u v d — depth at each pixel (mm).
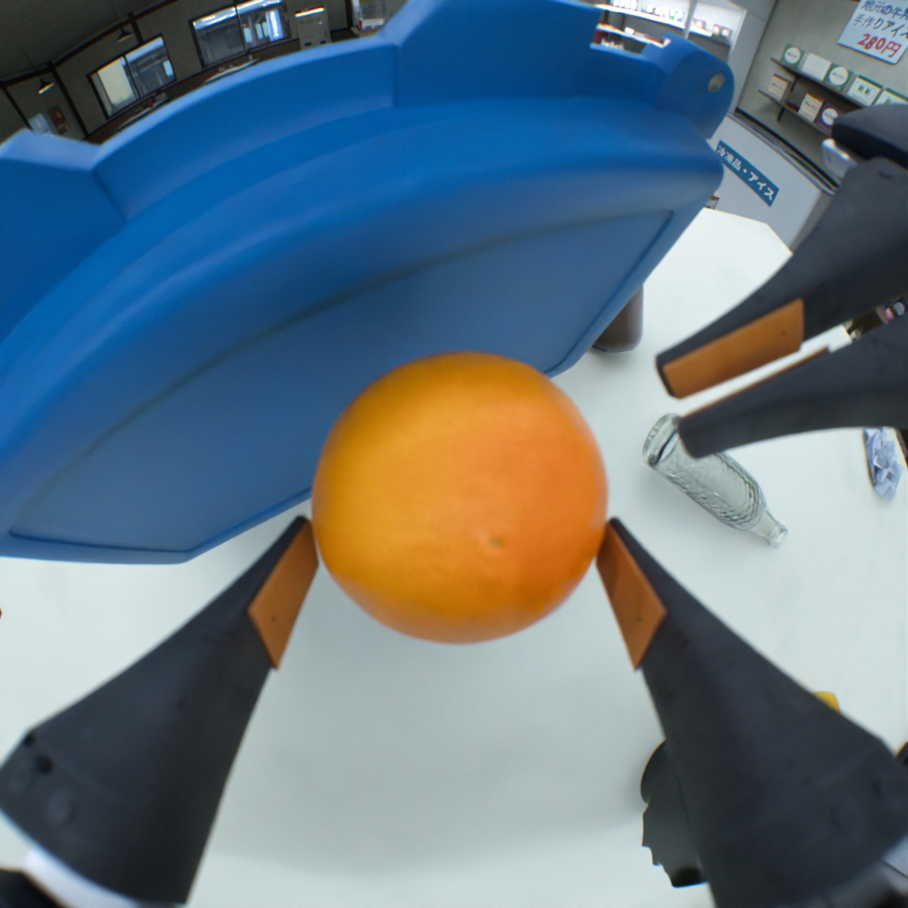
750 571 306
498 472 69
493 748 257
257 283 64
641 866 173
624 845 192
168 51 2495
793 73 795
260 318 74
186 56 2773
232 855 180
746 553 315
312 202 59
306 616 305
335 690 279
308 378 112
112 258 51
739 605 293
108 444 76
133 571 312
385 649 295
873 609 253
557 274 127
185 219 54
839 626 258
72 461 67
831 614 268
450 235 81
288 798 228
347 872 188
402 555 70
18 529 67
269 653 69
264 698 272
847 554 296
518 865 194
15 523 63
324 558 86
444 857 203
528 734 262
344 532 75
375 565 72
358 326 101
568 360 250
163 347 62
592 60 63
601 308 185
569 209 88
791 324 55
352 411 84
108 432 70
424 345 132
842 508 323
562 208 87
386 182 62
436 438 71
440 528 68
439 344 137
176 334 62
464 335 140
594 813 218
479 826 221
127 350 56
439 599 71
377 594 75
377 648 296
